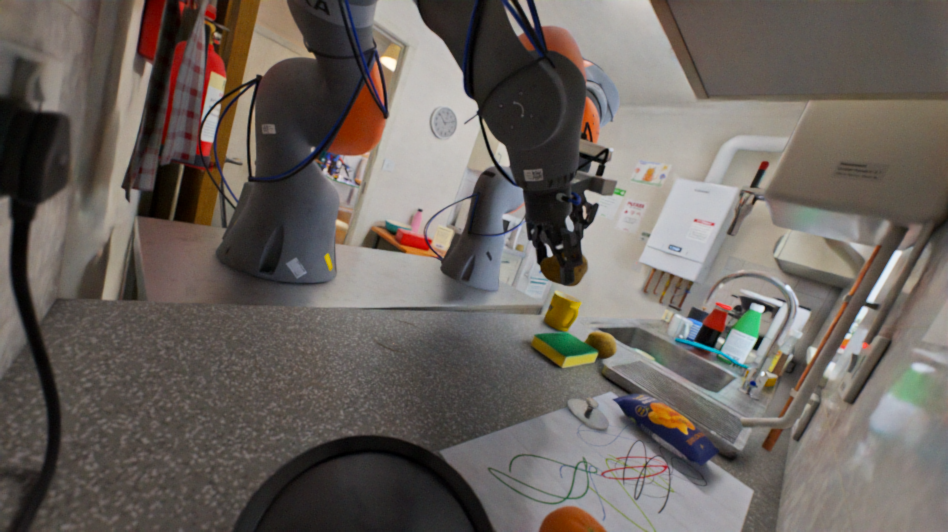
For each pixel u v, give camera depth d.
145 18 0.553
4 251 0.219
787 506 0.415
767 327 1.964
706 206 2.303
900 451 0.209
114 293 0.933
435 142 2.625
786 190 0.522
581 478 0.377
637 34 2.097
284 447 0.285
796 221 0.605
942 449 0.167
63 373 0.279
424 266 1.194
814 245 1.664
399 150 2.461
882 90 0.376
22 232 0.172
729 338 1.325
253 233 0.637
